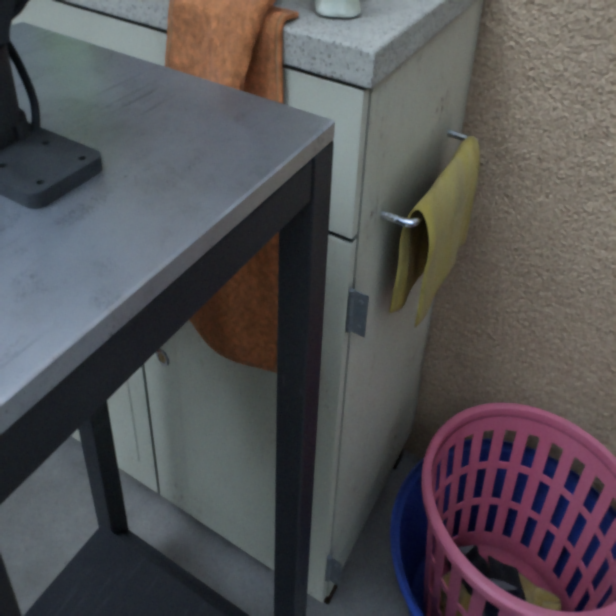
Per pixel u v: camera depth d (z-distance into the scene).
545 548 1.286
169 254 0.403
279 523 0.820
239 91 0.602
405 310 1.081
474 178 0.980
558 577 1.268
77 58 0.647
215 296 0.850
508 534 1.327
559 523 1.257
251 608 1.207
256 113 0.567
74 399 0.358
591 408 1.195
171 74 0.626
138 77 0.617
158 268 0.393
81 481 1.399
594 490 1.207
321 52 0.668
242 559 1.280
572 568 1.192
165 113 0.559
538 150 1.044
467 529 1.337
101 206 0.442
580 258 1.083
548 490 1.260
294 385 0.689
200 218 0.436
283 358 0.680
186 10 0.731
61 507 1.349
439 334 1.308
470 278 1.213
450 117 0.998
